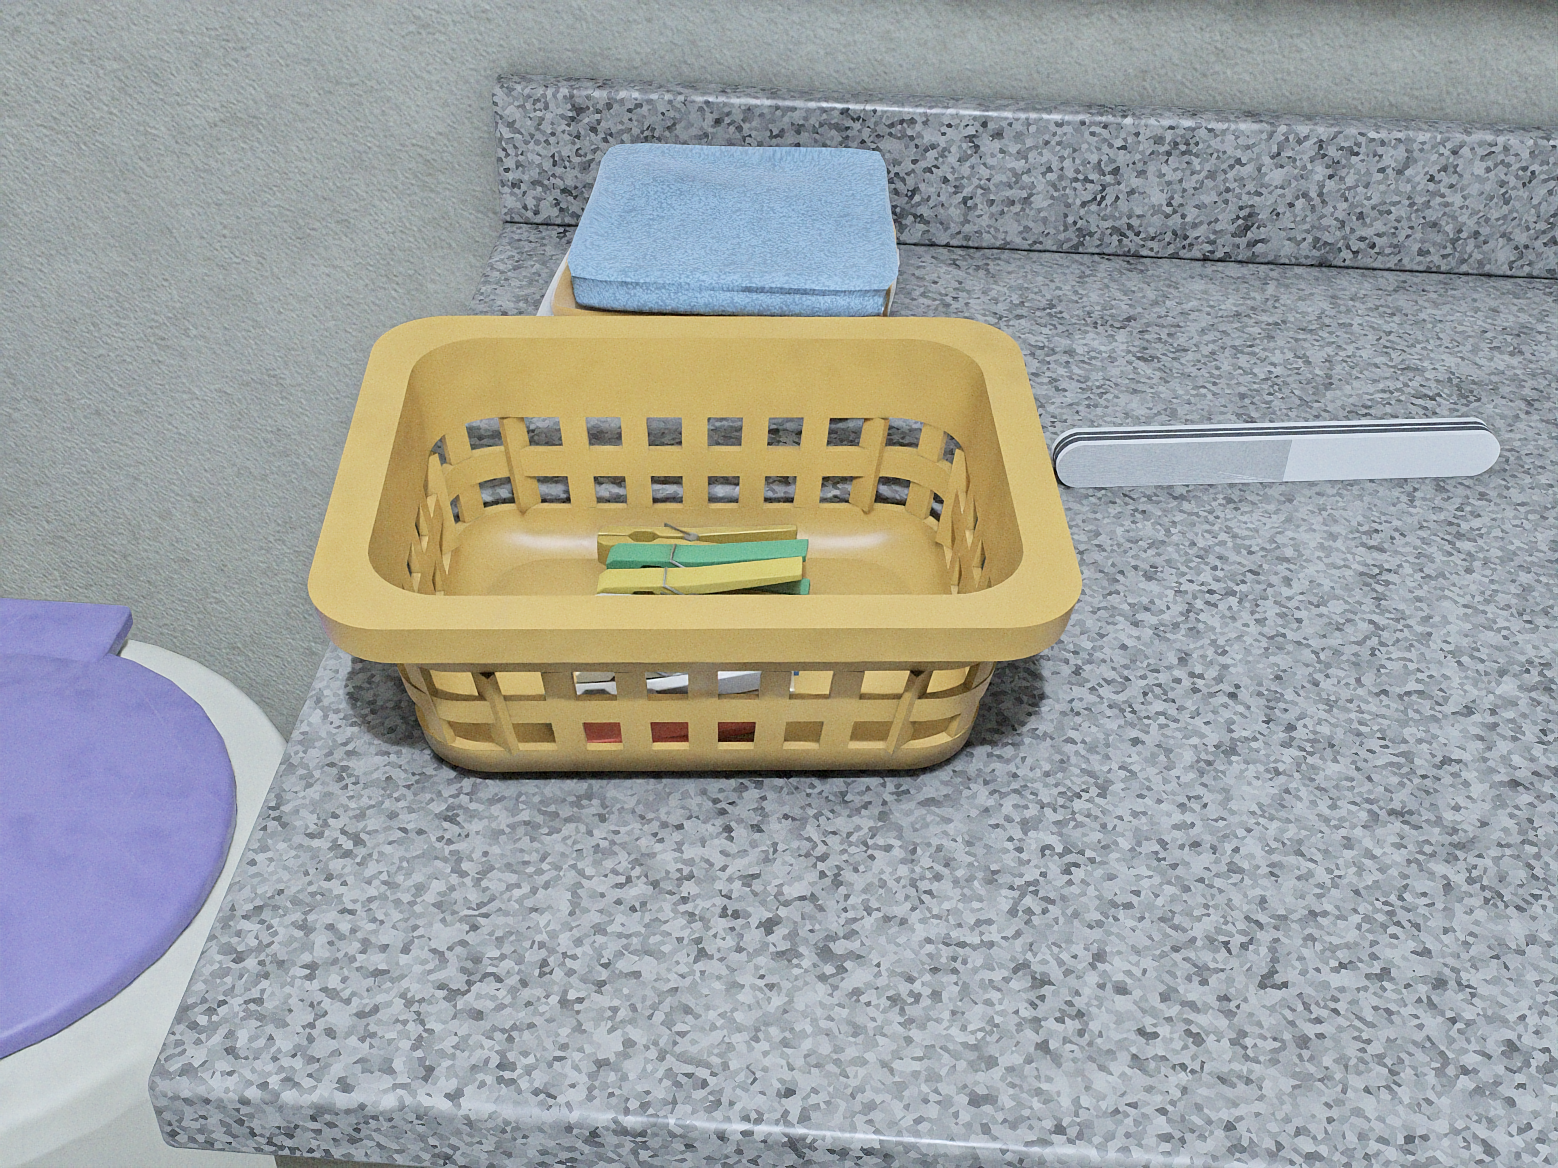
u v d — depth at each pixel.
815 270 0.726
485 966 0.521
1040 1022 0.510
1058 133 0.832
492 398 0.643
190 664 0.982
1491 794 0.585
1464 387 0.782
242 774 0.914
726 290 0.722
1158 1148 0.478
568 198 0.870
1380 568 0.679
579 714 0.553
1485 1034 0.510
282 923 0.532
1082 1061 0.499
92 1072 0.774
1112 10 0.816
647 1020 0.507
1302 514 0.705
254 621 1.077
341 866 0.550
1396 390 0.779
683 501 0.666
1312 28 0.814
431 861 0.553
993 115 0.829
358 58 0.856
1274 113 0.833
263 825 0.563
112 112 0.883
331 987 0.514
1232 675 0.629
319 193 0.901
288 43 0.854
